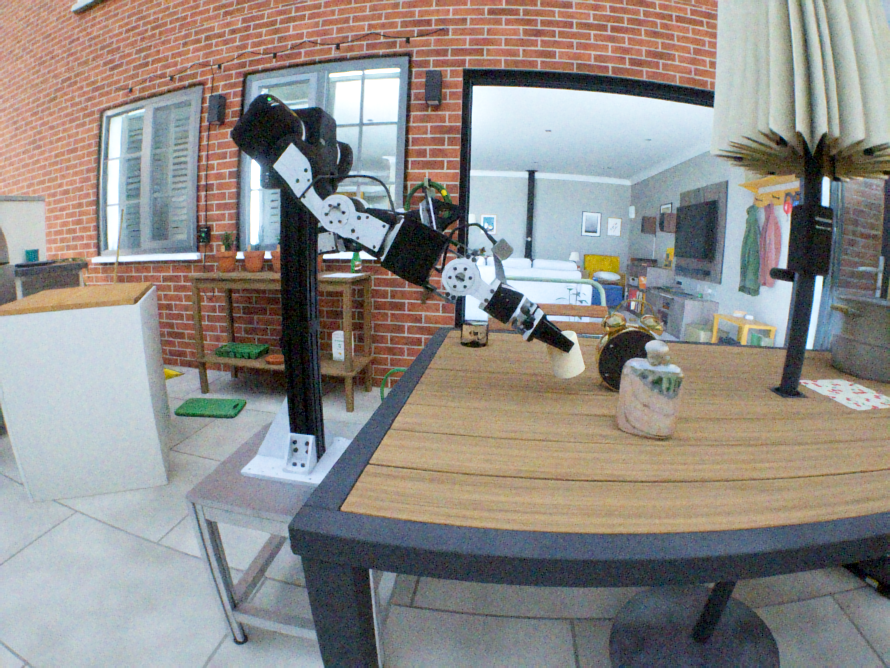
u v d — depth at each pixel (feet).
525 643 3.059
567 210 26.941
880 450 1.386
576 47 7.432
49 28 8.451
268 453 3.034
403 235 2.077
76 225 9.651
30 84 8.927
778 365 2.875
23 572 2.752
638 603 3.235
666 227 18.455
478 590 3.709
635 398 1.696
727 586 2.498
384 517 1.170
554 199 26.897
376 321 9.116
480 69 7.833
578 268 26.279
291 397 2.920
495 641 3.089
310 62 8.091
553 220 27.190
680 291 16.857
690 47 7.085
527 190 26.988
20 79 8.931
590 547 1.031
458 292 2.066
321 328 9.302
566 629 3.191
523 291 15.163
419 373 2.522
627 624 3.006
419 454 1.545
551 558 1.000
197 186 8.971
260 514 2.418
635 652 2.697
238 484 2.675
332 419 7.583
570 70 7.560
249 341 9.600
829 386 2.327
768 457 1.456
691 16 6.910
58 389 3.951
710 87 7.220
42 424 3.862
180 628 2.793
